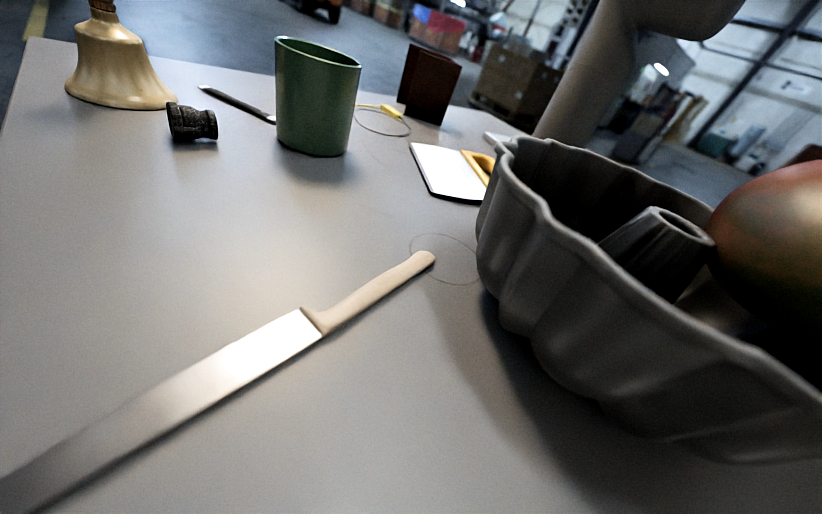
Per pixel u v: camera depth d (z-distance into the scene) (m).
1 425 0.101
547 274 0.146
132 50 0.272
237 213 0.217
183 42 2.962
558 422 0.166
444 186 0.350
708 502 0.157
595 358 0.135
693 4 0.374
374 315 0.184
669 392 0.128
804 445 0.117
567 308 0.141
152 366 0.127
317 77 0.272
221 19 4.384
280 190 0.255
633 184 0.299
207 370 0.129
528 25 14.051
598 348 0.132
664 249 0.186
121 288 0.149
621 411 0.151
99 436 0.103
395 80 4.875
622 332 0.121
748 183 0.193
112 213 0.183
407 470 0.127
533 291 0.155
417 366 0.166
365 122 0.462
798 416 0.112
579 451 0.157
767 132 13.936
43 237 0.157
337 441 0.127
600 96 0.476
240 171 0.258
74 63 0.318
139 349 0.131
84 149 0.219
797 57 12.904
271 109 0.387
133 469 0.102
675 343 0.111
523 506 0.129
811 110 12.849
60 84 0.278
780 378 0.097
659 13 0.404
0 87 1.480
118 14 3.019
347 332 0.169
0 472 0.093
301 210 0.242
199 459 0.110
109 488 0.098
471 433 0.147
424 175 0.361
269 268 0.187
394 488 0.121
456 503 0.123
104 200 0.189
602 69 0.456
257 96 0.407
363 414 0.138
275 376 0.139
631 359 0.125
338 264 0.208
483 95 5.102
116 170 0.213
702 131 15.235
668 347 0.113
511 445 0.148
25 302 0.131
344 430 0.131
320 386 0.142
